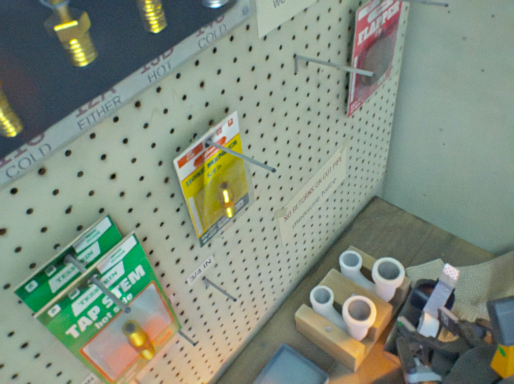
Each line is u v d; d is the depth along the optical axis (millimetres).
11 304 399
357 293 891
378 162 1001
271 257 782
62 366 487
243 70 503
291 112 622
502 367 394
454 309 902
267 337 931
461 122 902
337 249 1052
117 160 420
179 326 532
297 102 626
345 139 805
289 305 973
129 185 446
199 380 776
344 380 858
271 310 956
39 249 396
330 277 922
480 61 797
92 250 417
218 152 500
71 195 397
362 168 939
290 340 921
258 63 518
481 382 409
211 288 666
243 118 543
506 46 751
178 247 556
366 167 955
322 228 912
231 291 721
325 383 835
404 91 948
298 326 909
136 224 485
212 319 713
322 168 782
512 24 723
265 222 707
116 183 431
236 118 497
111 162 415
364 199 1112
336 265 1024
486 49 776
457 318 543
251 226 677
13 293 395
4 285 390
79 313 382
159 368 651
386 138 972
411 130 1001
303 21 550
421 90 918
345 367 873
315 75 628
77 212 410
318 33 587
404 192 1144
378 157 987
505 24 730
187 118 468
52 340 458
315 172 769
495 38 755
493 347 441
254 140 582
